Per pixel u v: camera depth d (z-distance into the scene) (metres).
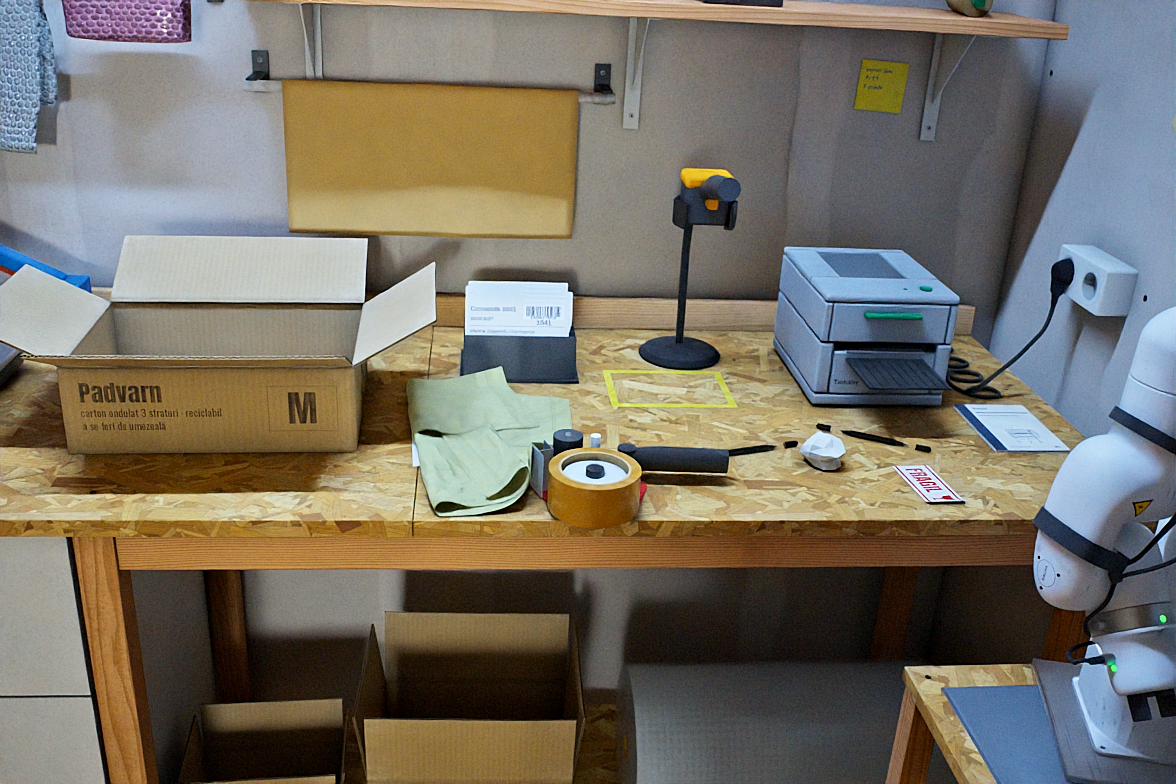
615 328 1.832
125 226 1.720
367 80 1.669
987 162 1.809
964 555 1.374
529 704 1.868
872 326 1.534
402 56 1.660
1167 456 0.992
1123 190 1.536
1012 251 1.858
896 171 1.801
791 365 1.675
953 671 1.294
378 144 1.619
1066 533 1.019
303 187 1.635
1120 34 1.544
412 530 1.238
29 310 1.362
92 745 1.353
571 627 2.088
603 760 1.931
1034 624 1.769
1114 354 1.555
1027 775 1.137
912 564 1.372
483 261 1.796
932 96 1.751
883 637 2.082
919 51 1.728
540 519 1.249
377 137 1.615
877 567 2.099
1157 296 1.457
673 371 1.675
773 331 1.860
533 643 1.830
